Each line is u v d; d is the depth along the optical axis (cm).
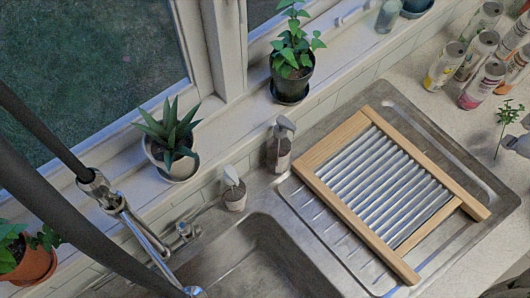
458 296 83.5
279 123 73.1
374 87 100.3
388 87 100.3
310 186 89.8
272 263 116.1
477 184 92.5
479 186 92.4
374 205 88.1
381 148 92.3
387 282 84.6
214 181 83.9
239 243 101.1
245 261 116.1
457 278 84.8
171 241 84.7
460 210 90.3
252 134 78.3
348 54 85.0
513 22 107.7
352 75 89.3
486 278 84.9
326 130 96.0
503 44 100.2
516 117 98.1
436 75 94.5
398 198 88.7
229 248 98.6
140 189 73.9
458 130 96.8
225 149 77.4
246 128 78.7
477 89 91.3
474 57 93.1
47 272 67.7
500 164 93.9
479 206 86.9
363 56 84.9
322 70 83.6
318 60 84.4
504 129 97.0
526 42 97.0
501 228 88.6
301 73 74.5
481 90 91.0
